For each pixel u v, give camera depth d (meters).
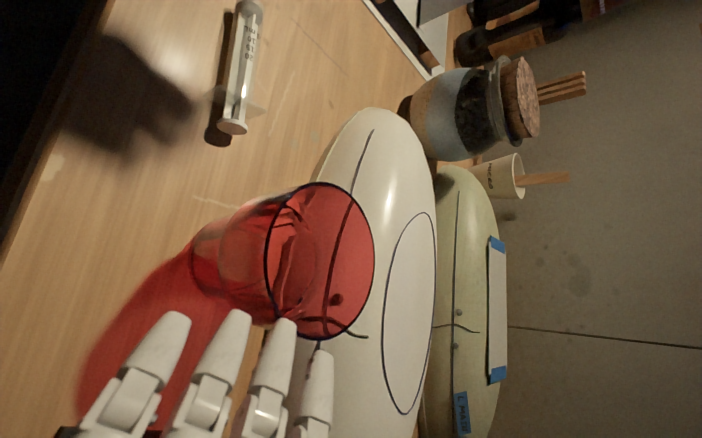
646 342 0.473
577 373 0.499
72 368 0.169
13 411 0.152
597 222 0.541
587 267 0.531
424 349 0.293
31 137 0.659
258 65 0.273
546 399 0.512
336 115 0.343
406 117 0.451
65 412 0.166
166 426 0.101
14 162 0.638
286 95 0.293
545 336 0.537
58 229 0.169
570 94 0.544
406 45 0.467
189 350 0.213
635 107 0.557
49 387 0.162
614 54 0.602
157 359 0.104
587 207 0.555
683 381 0.432
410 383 0.271
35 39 0.829
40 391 0.159
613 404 0.465
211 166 0.235
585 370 0.494
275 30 0.289
